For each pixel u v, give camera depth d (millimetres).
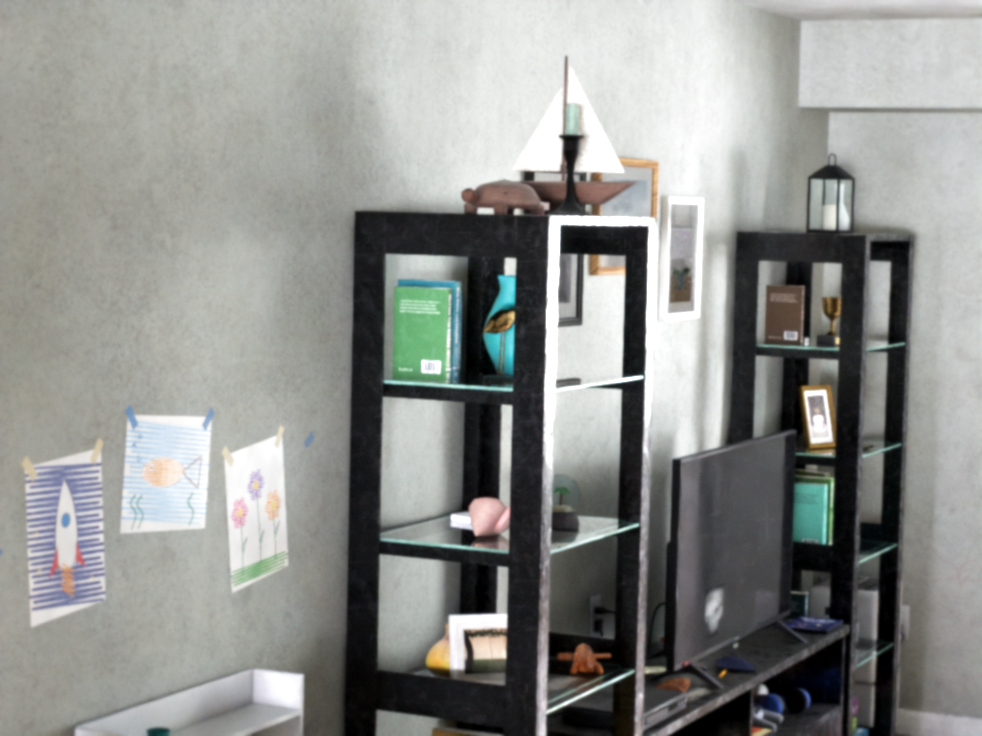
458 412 5207
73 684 3886
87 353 3872
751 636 6523
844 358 6735
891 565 7231
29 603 3760
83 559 3892
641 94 6134
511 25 5356
